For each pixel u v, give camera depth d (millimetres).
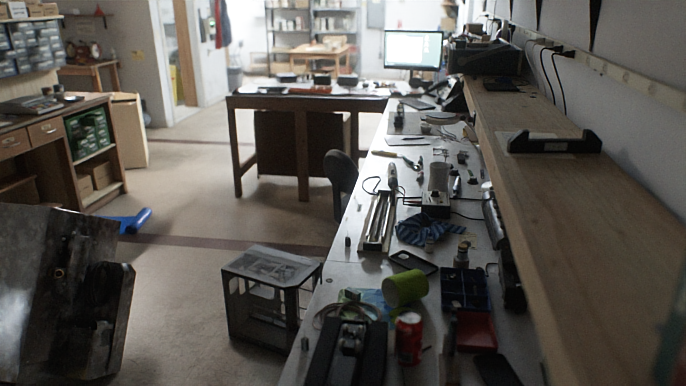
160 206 4210
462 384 1053
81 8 6230
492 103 1797
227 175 4906
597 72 1400
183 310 2830
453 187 2070
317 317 1274
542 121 1546
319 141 4540
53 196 3896
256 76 10625
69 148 3732
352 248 1614
